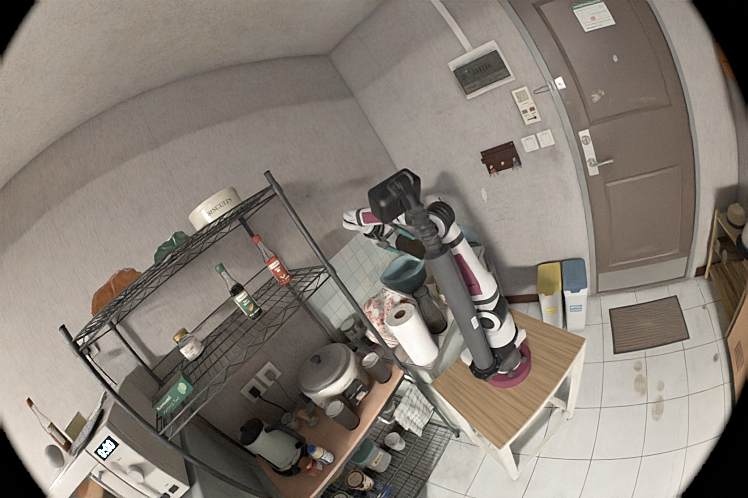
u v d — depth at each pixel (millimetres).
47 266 347
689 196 505
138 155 651
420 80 1252
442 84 1198
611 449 445
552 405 902
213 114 885
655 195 702
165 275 681
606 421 588
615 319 989
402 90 1352
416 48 1134
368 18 1134
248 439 568
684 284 638
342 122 1427
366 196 1461
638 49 389
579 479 445
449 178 1537
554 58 754
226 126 927
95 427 199
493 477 750
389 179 442
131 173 631
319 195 1231
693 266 577
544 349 636
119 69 428
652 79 421
